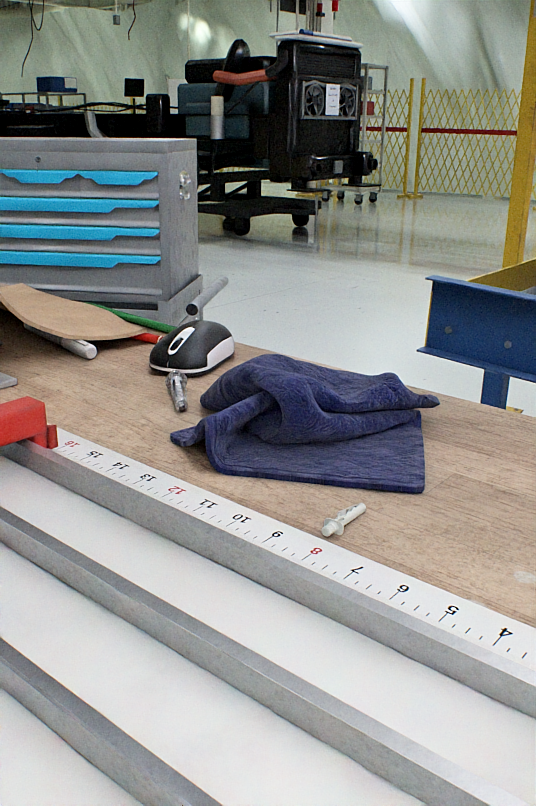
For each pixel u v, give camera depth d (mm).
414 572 392
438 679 299
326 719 264
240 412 509
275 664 286
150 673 300
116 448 534
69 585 356
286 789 248
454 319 1819
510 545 417
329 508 455
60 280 1792
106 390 647
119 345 774
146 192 1686
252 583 360
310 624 331
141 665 305
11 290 994
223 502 436
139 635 322
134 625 328
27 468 474
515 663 287
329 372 599
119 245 1738
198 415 595
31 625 327
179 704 284
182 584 358
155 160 1652
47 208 1728
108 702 285
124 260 1741
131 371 696
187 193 1819
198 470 502
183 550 387
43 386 654
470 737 270
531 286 2337
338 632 326
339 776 253
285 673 282
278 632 326
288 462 506
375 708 283
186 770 255
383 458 511
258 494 471
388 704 285
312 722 269
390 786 249
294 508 455
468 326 1800
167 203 1680
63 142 1671
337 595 328
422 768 240
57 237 1748
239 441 536
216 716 279
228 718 278
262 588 356
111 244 1741
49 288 1796
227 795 245
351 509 448
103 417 589
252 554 364
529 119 2739
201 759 260
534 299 1640
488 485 486
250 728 273
